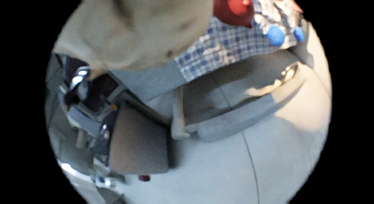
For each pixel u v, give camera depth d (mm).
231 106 372
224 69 538
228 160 243
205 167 261
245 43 153
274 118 233
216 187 188
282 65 317
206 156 289
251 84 382
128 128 204
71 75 96
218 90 459
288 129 165
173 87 238
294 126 146
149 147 246
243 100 358
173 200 186
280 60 343
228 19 83
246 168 190
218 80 503
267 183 95
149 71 188
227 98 406
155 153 256
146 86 219
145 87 221
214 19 114
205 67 201
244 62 497
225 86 454
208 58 184
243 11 59
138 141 217
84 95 153
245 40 147
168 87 235
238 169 203
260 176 136
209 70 209
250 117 148
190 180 243
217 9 74
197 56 178
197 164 281
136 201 178
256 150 212
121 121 190
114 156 120
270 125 231
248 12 58
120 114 196
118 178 266
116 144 143
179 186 235
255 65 437
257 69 413
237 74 464
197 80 584
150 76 199
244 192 124
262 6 56
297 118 148
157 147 282
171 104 551
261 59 439
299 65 208
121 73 172
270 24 90
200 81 565
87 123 342
